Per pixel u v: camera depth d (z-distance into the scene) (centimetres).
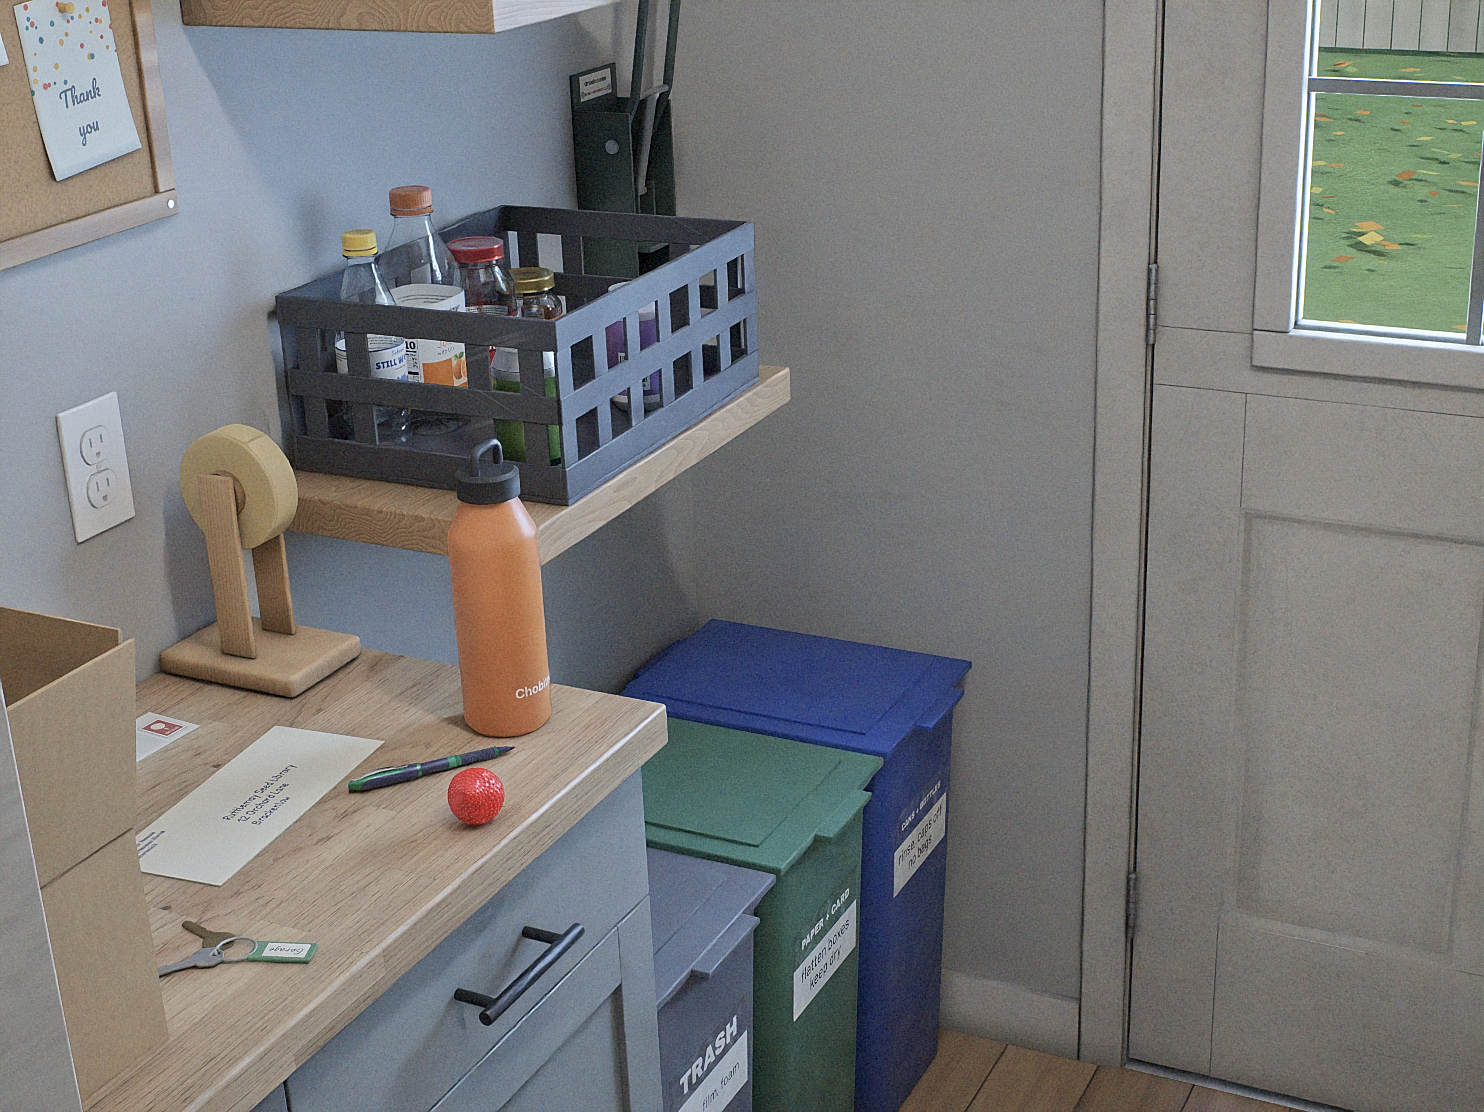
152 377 183.0
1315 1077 267.6
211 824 161.0
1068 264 244.2
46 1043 52.3
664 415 202.0
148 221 177.6
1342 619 244.7
